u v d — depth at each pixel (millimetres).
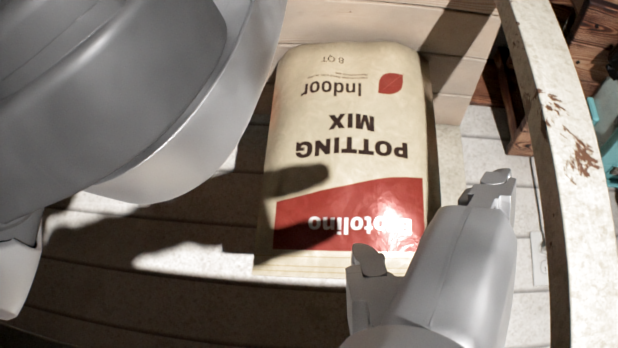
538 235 854
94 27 124
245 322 808
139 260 867
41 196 151
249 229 893
